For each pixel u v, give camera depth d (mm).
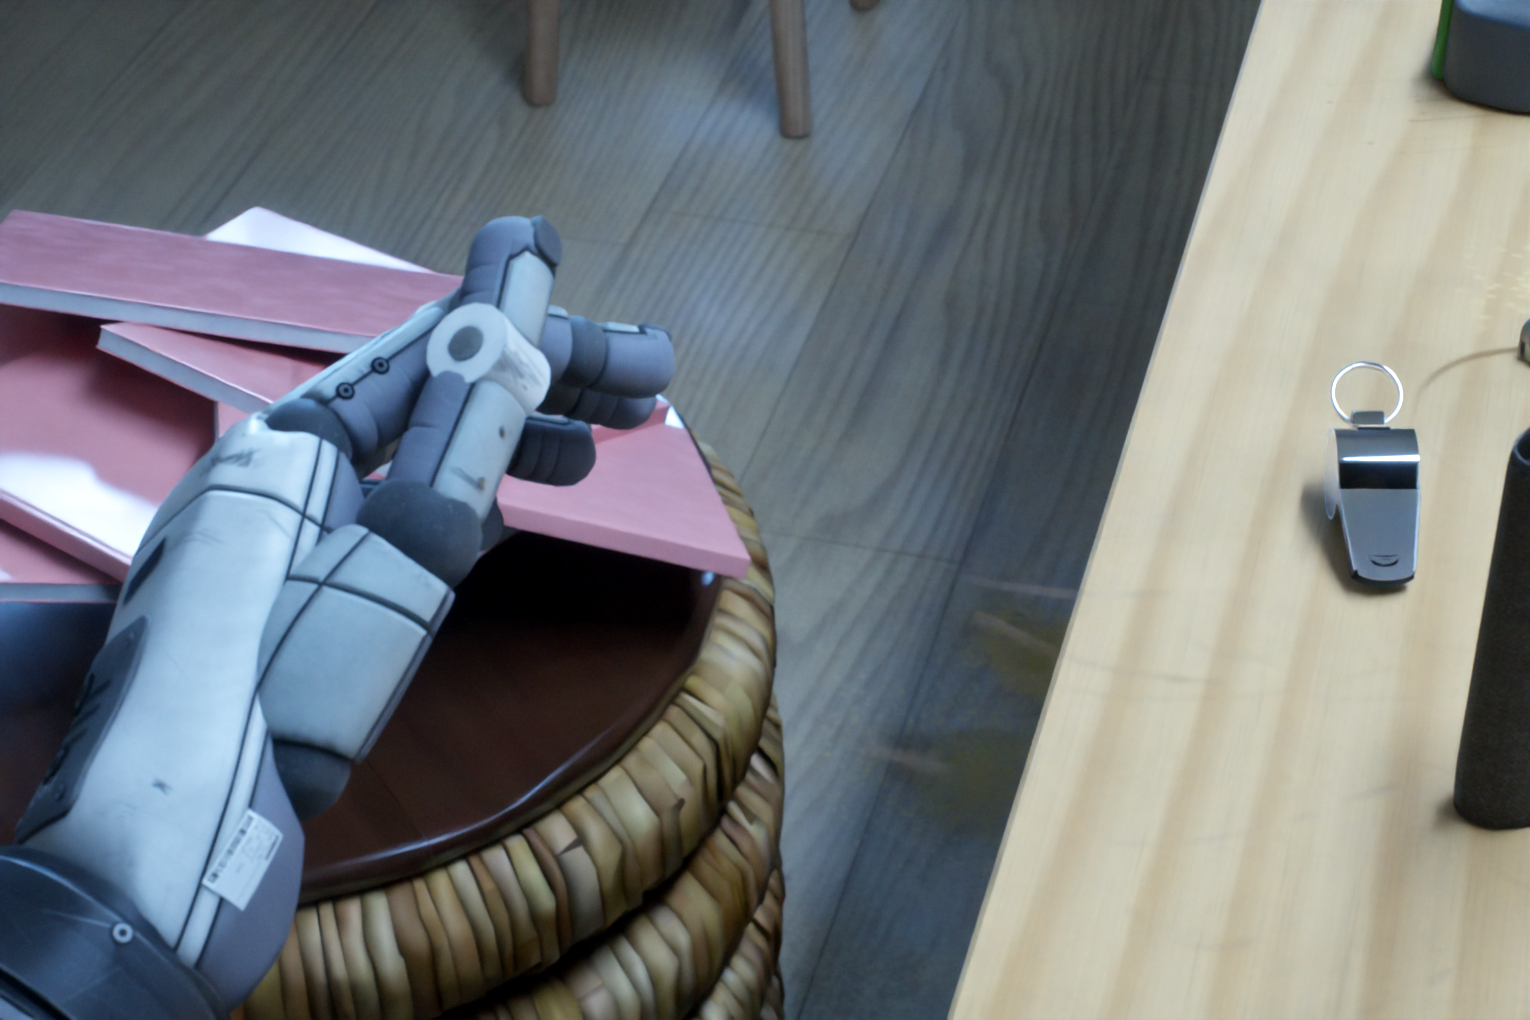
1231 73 2542
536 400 521
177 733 483
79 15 2682
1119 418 2151
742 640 1299
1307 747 621
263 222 1470
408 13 2668
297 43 2629
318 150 2482
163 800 478
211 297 1254
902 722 1897
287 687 489
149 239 1357
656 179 2430
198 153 2483
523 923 1189
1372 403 717
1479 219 781
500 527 596
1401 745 621
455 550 503
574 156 2463
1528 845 596
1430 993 565
